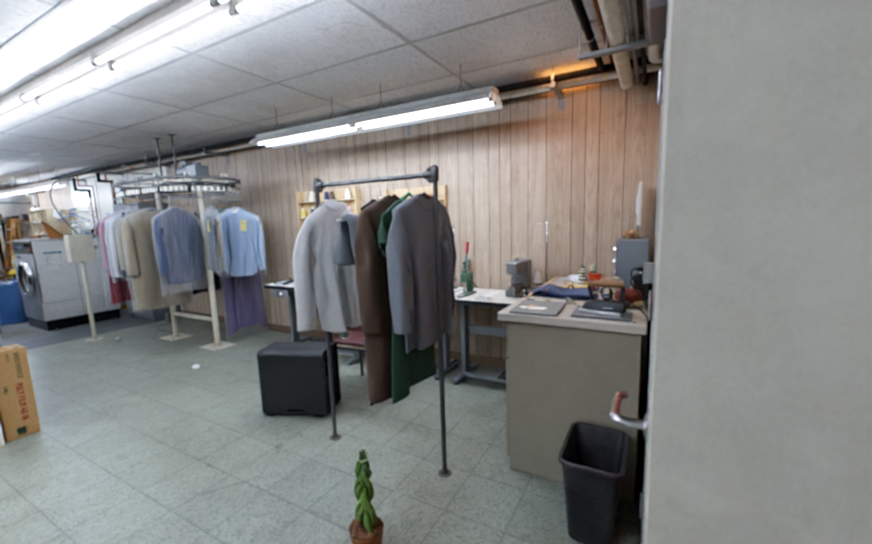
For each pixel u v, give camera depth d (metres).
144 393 3.287
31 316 5.662
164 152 5.441
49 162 5.948
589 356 1.857
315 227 2.104
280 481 2.101
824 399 0.379
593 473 1.536
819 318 0.373
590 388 1.875
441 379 2.044
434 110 2.744
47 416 2.926
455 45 2.391
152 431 2.663
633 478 1.836
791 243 0.375
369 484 1.528
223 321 5.653
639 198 2.643
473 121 3.404
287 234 4.750
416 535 1.712
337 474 2.146
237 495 2.001
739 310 0.402
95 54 2.269
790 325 0.384
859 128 0.342
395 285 1.766
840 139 0.349
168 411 2.949
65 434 2.657
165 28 1.900
